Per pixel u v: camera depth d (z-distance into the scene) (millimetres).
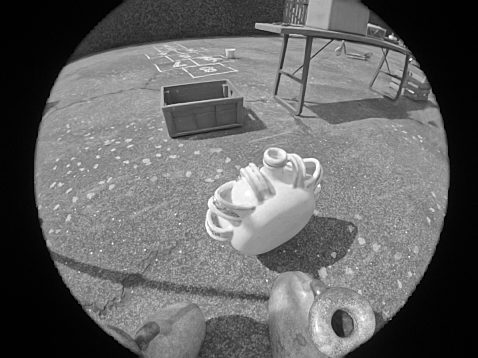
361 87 1651
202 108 864
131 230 545
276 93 1281
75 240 503
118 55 2726
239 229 339
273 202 324
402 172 773
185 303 291
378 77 2045
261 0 3972
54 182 673
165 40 3826
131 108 1169
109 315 371
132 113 1115
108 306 386
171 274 460
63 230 522
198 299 420
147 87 1465
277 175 333
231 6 3851
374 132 1023
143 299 410
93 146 858
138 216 583
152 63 2118
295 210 343
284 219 343
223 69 1863
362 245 526
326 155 842
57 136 935
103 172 726
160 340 206
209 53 2519
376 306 398
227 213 321
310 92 1440
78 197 625
